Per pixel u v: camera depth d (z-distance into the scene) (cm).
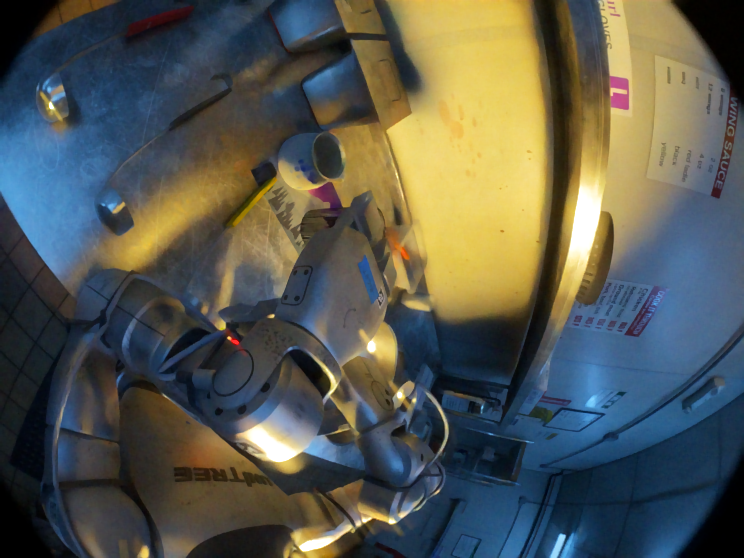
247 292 39.4
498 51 34.7
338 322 14.6
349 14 26.6
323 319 13.9
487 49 35.5
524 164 51.4
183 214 28.5
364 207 19.8
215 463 19.6
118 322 12.2
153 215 24.8
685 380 51.7
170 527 9.3
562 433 150.6
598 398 97.2
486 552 232.4
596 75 14.0
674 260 37.4
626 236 45.4
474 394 136.4
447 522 299.8
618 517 88.6
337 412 26.9
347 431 55.8
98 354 12.5
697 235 28.2
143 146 19.7
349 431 56.0
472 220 71.4
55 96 7.2
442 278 95.8
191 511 11.9
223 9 21.7
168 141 24.1
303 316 13.5
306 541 20.3
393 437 21.7
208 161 29.9
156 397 27.7
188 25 18.8
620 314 60.8
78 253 16.8
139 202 22.8
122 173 20.0
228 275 36.1
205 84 25.6
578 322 74.5
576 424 128.4
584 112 18.0
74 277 16.6
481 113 47.8
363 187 62.9
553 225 55.0
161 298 14.8
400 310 90.8
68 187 14.2
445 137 57.0
